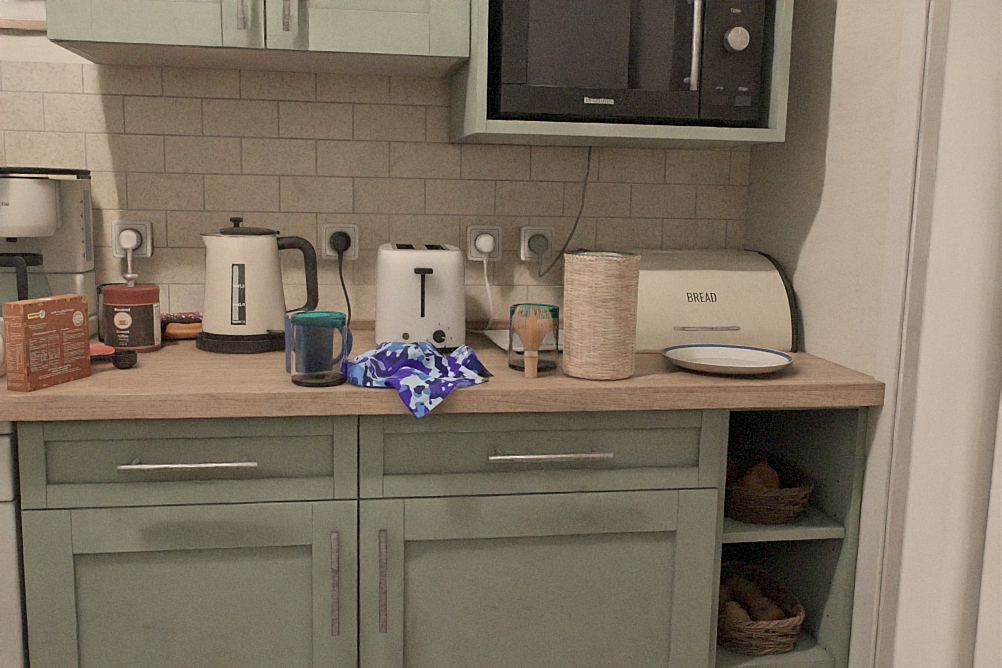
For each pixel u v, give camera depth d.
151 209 1.945
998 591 0.408
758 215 2.097
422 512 1.536
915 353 1.560
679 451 1.601
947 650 0.446
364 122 1.987
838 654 1.727
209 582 1.504
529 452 1.558
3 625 1.449
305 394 1.437
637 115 1.685
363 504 1.518
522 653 1.609
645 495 1.594
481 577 1.577
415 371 1.507
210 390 1.428
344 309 2.037
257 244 1.748
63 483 1.443
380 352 1.562
